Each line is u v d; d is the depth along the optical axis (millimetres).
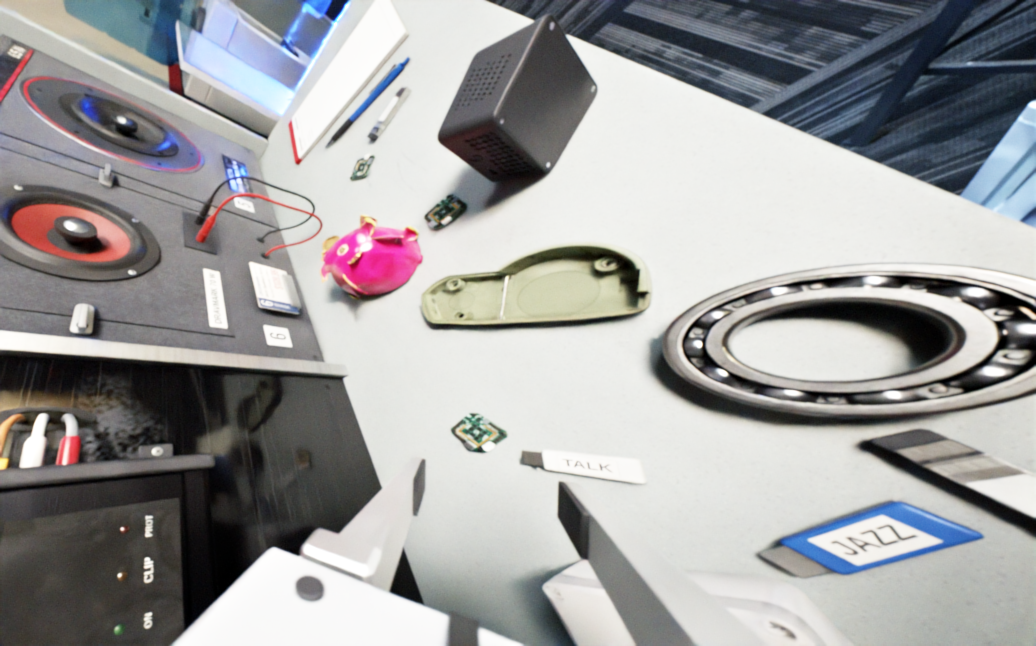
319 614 57
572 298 213
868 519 125
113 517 158
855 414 124
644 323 187
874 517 124
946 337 118
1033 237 112
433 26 347
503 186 263
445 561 261
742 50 706
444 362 285
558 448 211
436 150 322
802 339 145
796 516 141
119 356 252
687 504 165
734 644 56
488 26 294
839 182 143
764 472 149
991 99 498
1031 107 158
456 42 320
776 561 140
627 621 79
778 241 154
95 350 245
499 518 234
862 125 547
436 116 328
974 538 110
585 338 208
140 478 174
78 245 323
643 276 176
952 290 115
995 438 113
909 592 121
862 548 125
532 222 242
